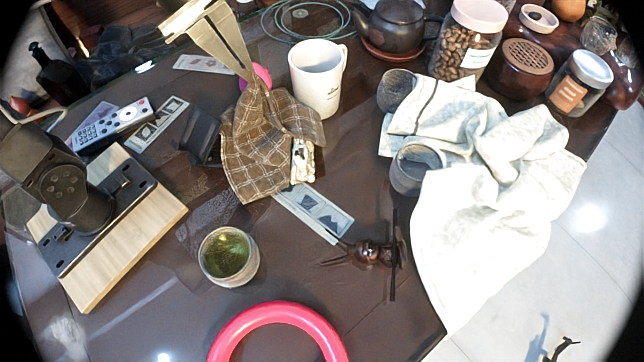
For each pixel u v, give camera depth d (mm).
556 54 520
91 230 368
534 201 375
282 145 418
